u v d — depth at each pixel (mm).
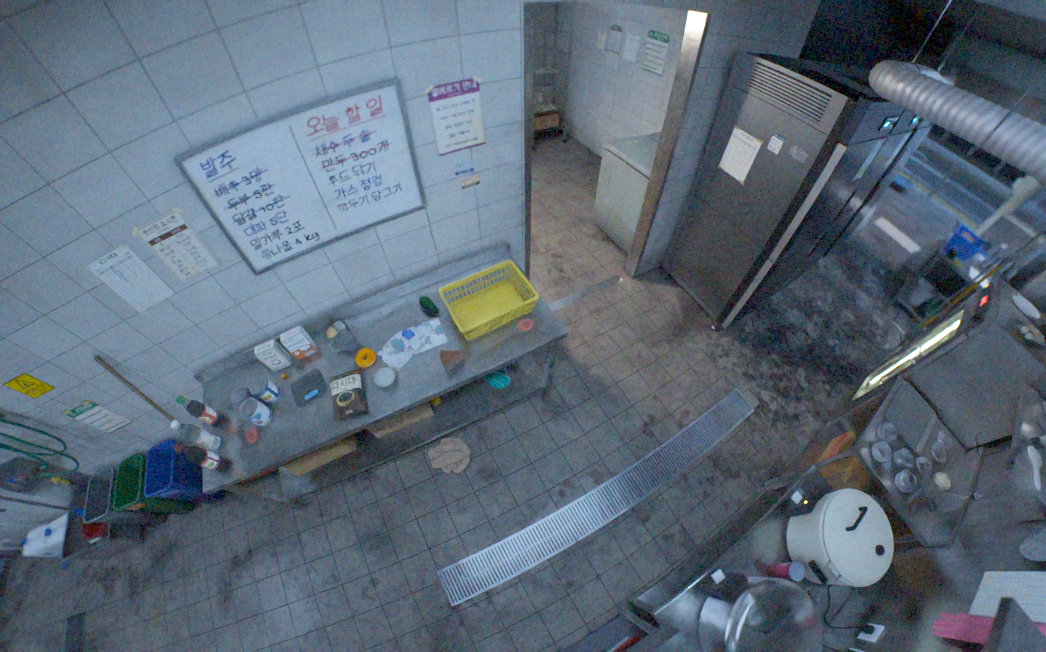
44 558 1274
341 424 1333
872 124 1184
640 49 2889
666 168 2076
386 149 1183
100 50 479
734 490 1883
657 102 3070
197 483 1582
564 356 2515
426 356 1542
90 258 772
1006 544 611
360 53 886
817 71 1632
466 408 2035
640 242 2663
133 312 994
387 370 1463
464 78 1123
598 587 1599
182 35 576
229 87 744
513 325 1644
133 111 619
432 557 1698
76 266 752
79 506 1386
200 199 904
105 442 1266
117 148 648
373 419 1353
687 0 1194
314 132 992
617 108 3617
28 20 349
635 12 2679
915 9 1755
